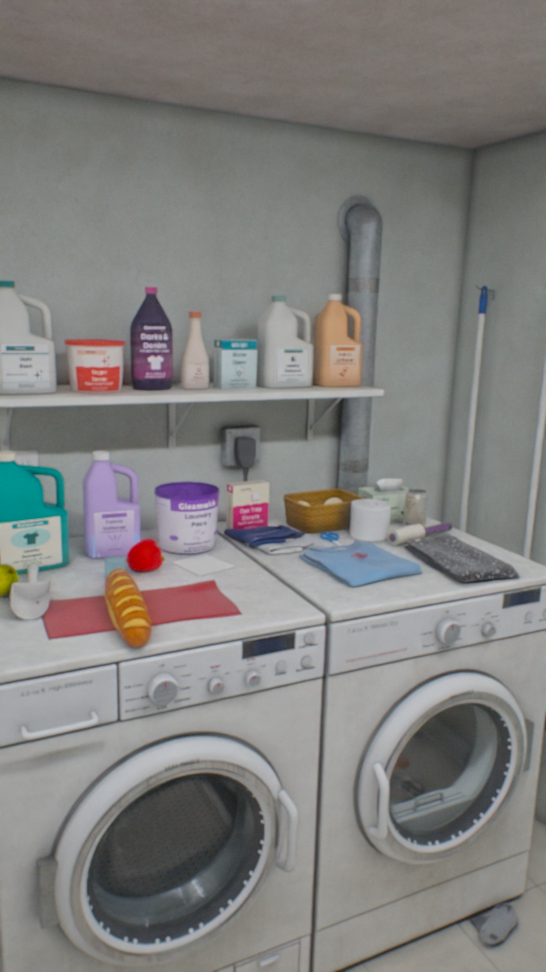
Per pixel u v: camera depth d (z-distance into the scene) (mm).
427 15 1389
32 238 1977
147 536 2115
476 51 1572
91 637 1471
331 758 1715
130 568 1816
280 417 2419
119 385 1950
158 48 1608
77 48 1628
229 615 1591
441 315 2608
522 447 2413
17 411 2056
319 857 1768
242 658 1539
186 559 1929
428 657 1779
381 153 2369
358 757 1751
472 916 2085
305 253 2330
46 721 1381
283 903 1747
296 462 2482
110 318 2111
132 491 1945
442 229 2532
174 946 1576
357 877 1835
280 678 1594
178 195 2119
